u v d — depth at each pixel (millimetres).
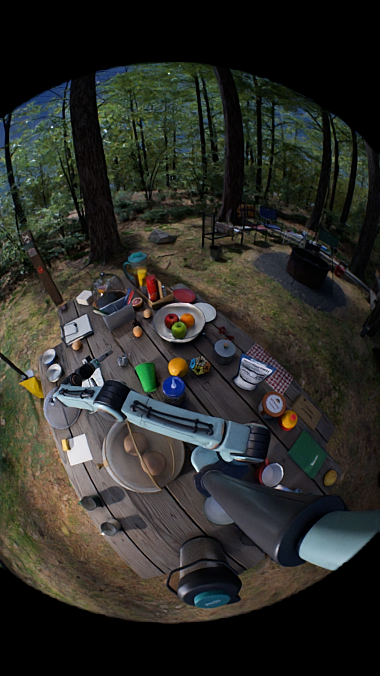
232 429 273
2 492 688
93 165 1676
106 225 2733
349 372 1326
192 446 548
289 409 584
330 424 728
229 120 1650
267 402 554
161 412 279
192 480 470
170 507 410
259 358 1096
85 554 497
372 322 1463
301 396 844
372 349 1439
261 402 585
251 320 1906
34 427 1237
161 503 421
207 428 266
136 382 720
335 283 2498
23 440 1136
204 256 2960
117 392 287
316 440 474
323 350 1563
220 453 364
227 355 697
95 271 2925
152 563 356
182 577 118
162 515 390
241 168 3048
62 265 3423
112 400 274
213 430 272
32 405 1383
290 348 1626
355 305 2062
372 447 690
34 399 1427
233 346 722
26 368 1675
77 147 1272
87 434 854
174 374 676
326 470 376
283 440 511
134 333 851
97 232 2773
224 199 4138
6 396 1430
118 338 876
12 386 1515
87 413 638
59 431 855
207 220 4833
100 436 580
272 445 509
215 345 732
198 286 2353
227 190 3838
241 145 2358
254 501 88
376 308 1344
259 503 80
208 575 105
